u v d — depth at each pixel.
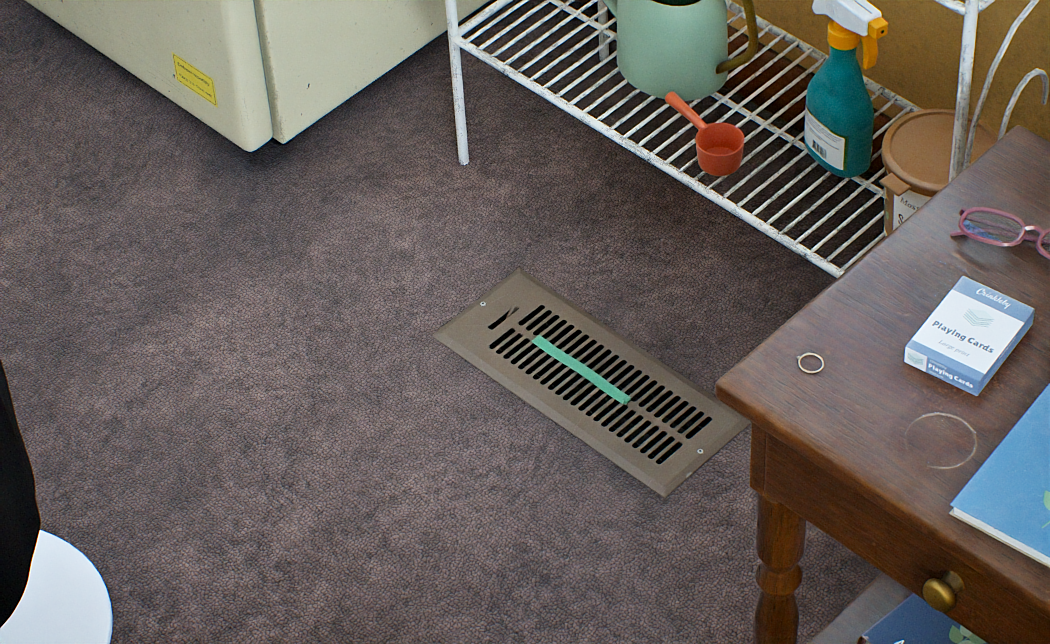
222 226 3.004
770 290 2.897
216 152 3.091
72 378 2.852
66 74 3.202
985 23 2.747
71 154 3.101
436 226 2.988
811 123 2.714
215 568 2.663
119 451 2.777
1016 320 2.012
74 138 3.120
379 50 3.094
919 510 1.912
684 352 2.839
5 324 2.913
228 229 3.000
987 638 1.969
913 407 1.980
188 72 3.002
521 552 2.661
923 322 2.040
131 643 2.602
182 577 2.657
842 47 2.618
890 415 1.976
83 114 3.149
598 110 3.111
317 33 2.989
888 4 2.845
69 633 2.597
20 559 2.359
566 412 2.781
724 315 2.874
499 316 2.881
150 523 2.707
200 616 2.622
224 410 2.810
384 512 2.705
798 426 1.972
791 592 2.184
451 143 3.083
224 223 3.007
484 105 3.126
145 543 2.689
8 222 3.026
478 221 2.991
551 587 2.629
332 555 2.669
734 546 2.654
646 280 2.916
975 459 1.942
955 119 2.363
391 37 3.098
